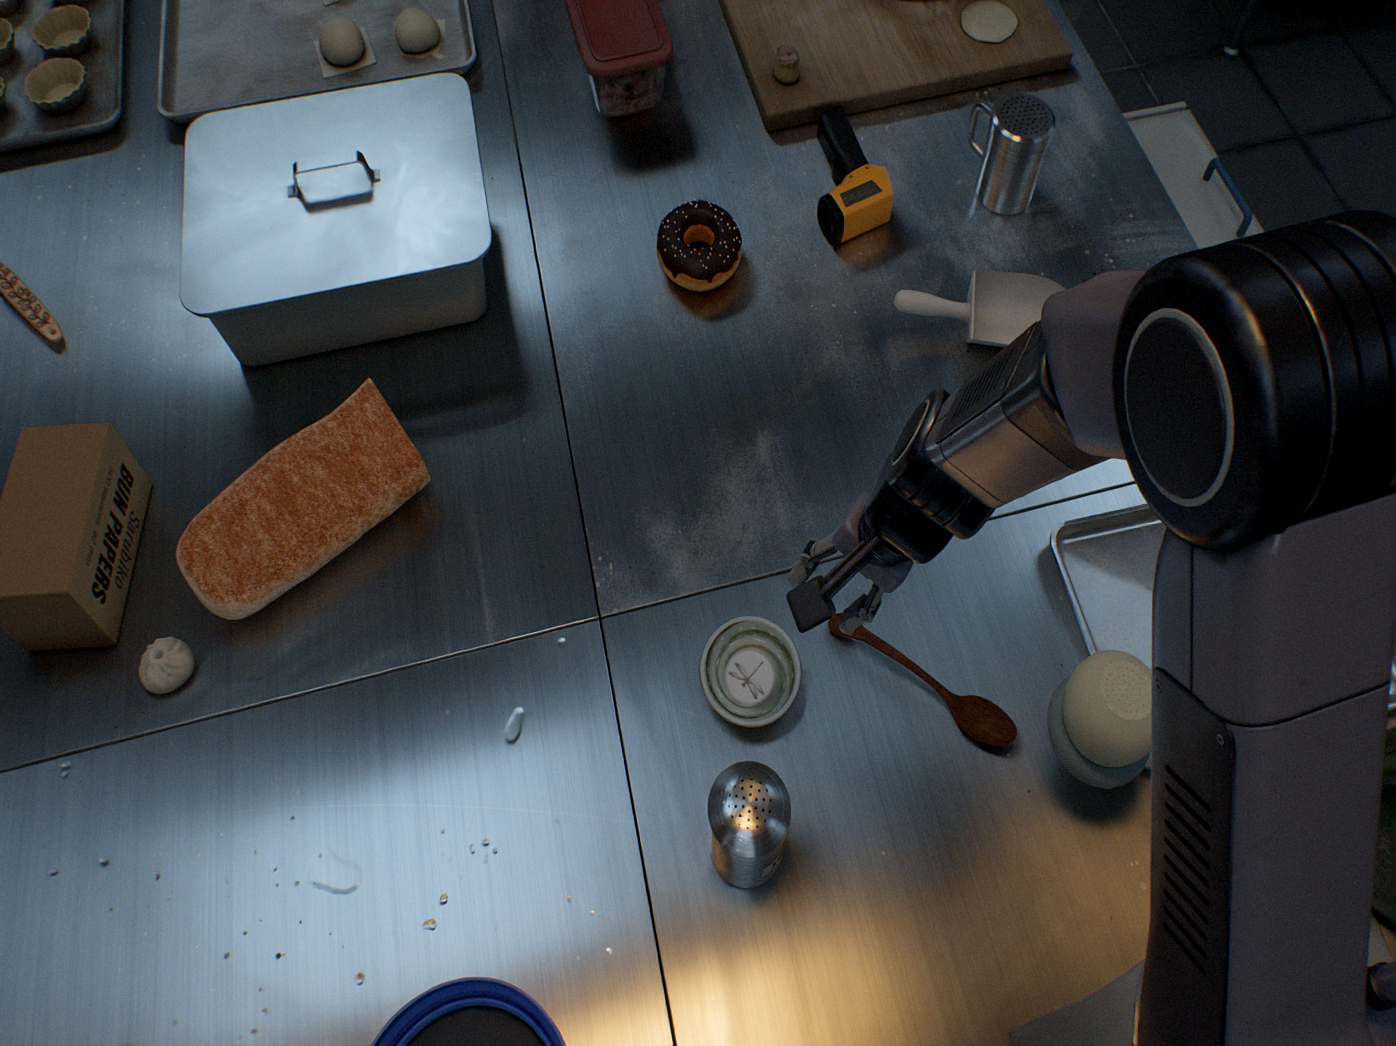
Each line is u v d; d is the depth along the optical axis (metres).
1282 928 0.367
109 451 0.986
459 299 1.137
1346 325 0.297
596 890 0.891
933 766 0.949
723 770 0.859
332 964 0.859
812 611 0.640
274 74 1.354
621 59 1.267
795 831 0.919
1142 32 2.722
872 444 1.111
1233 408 0.304
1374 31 2.746
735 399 1.134
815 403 1.134
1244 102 2.605
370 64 1.367
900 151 1.319
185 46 1.375
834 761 0.949
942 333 1.184
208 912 0.876
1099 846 0.919
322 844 0.904
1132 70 2.651
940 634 1.010
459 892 0.888
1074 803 0.936
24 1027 0.832
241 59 1.366
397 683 0.974
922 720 0.969
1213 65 2.668
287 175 1.129
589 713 0.965
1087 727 0.838
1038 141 1.189
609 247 1.233
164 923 0.871
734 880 0.881
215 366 1.139
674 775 0.939
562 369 1.148
